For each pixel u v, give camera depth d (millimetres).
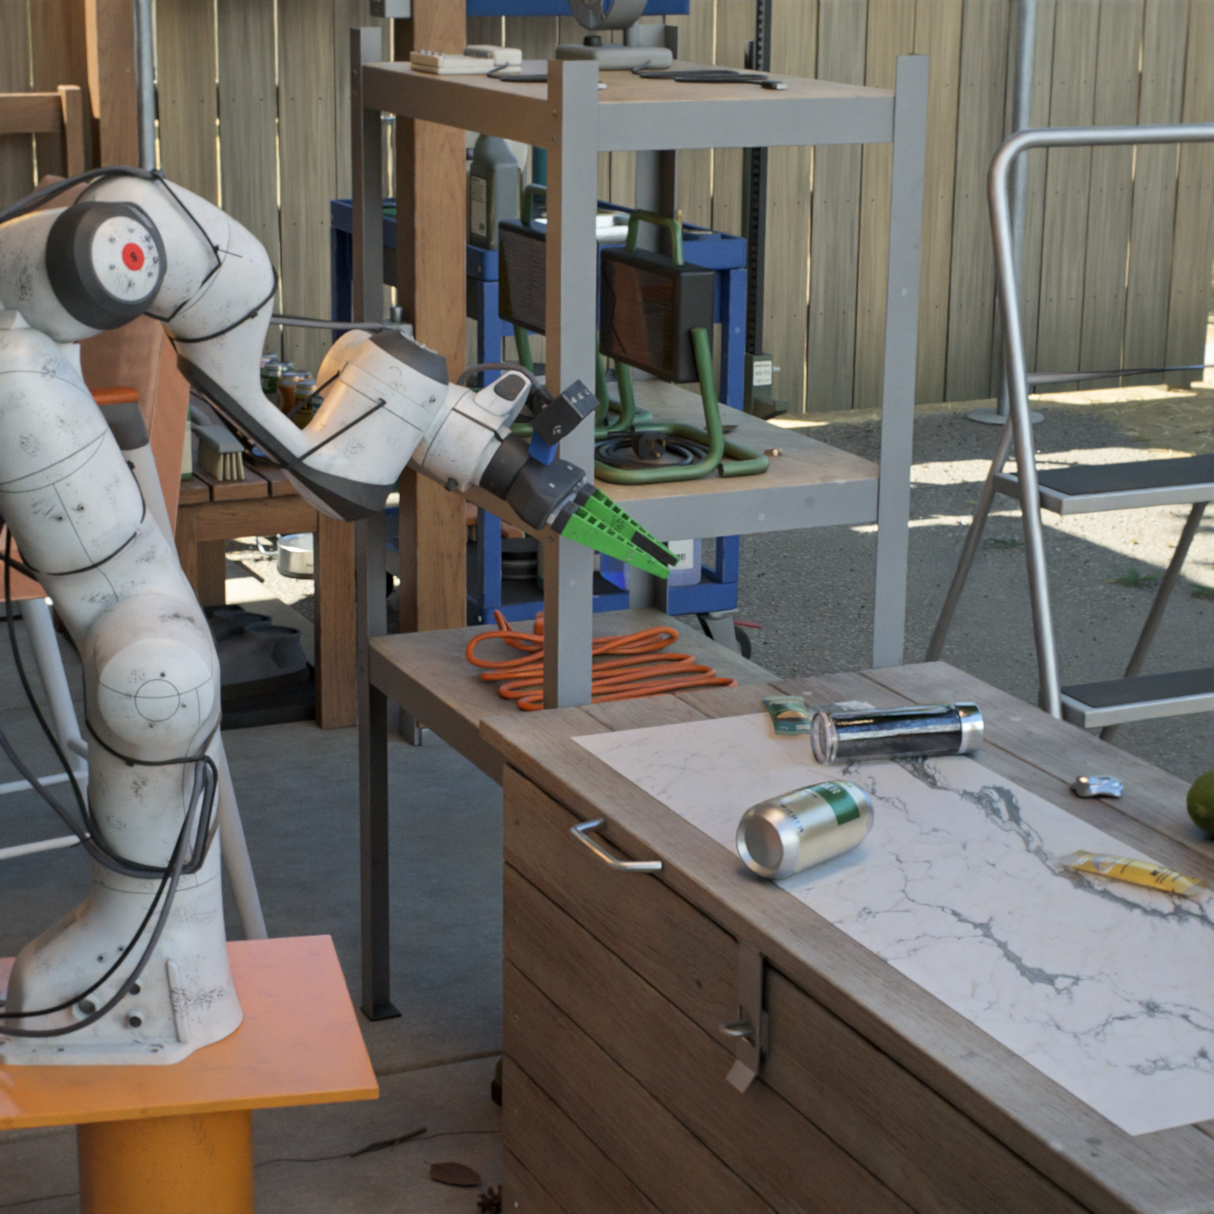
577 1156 2580
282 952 2485
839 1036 2060
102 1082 2211
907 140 2730
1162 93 7432
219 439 4384
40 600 3893
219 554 5211
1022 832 2341
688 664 3178
